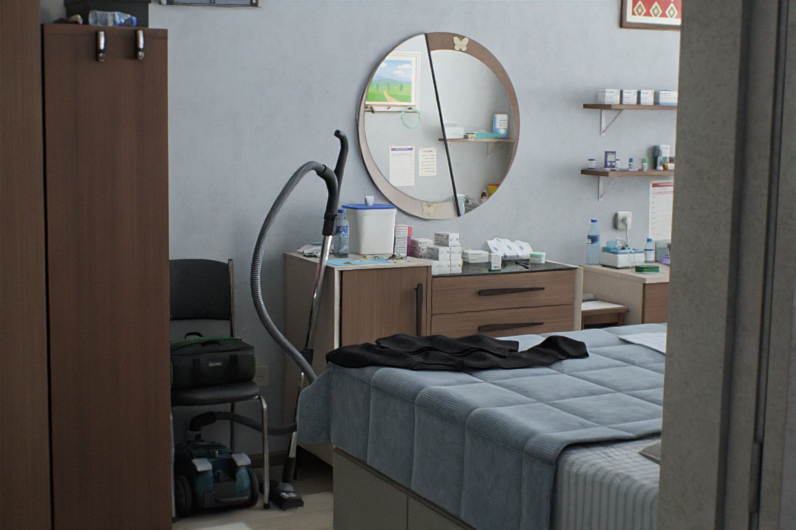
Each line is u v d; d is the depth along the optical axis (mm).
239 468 4498
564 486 2771
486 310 4982
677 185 1576
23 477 4030
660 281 5371
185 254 4854
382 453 3518
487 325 4941
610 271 5550
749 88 1475
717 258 1517
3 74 3841
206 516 4504
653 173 5667
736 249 1504
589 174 5669
